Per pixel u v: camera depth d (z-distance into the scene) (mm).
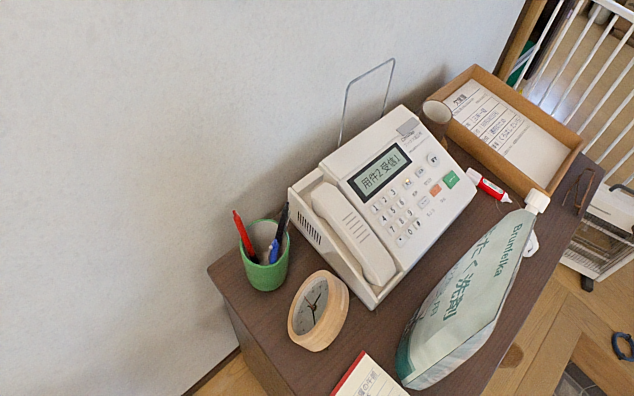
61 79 286
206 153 477
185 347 789
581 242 1248
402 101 849
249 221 666
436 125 691
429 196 606
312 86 559
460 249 623
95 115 329
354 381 480
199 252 605
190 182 487
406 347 462
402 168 615
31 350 440
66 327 466
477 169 737
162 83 364
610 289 1292
